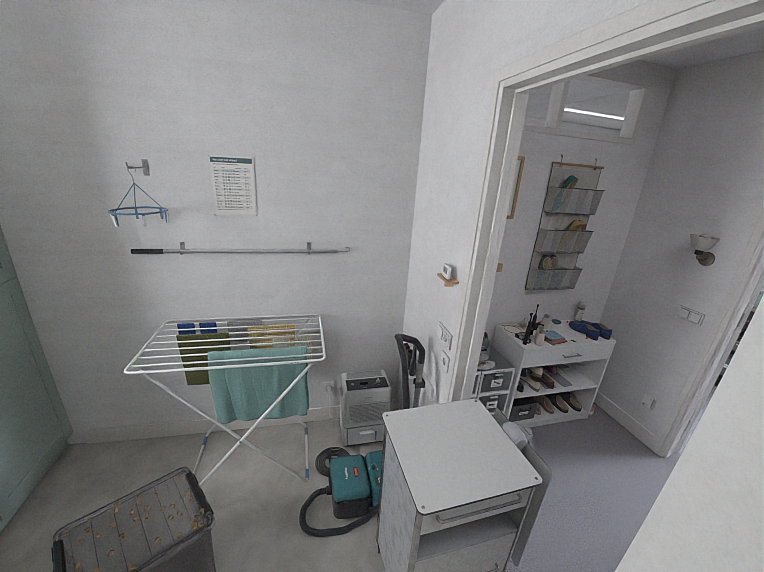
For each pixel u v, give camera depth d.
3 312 1.551
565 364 2.738
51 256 1.644
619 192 2.320
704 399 2.113
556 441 2.351
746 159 1.749
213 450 2.097
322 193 1.853
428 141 1.756
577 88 2.767
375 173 1.881
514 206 2.138
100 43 1.391
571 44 0.789
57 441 1.866
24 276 1.646
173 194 1.680
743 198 1.772
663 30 0.584
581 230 2.288
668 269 2.192
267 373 1.674
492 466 1.098
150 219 1.696
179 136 1.594
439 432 1.233
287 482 1.922
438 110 1.616
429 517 0.980
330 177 1.832
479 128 1.247
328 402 2.391
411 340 1.722
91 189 1.583
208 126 1.608
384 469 1.364
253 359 1.573
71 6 1.321
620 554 1.623
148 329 1.899
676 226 2.132
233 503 1.775
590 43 0.735
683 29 0.565
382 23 1.618
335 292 2.090
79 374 1.896
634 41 0.640
